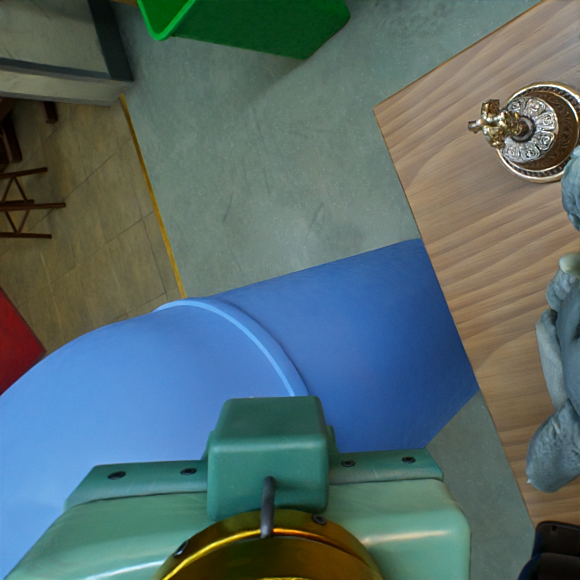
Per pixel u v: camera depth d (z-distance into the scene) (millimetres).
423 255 1204
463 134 489
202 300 755
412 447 892
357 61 1457
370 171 1466
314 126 1564
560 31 434
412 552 129
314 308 817
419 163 518
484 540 1372
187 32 1179
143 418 538
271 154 1673
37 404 550
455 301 509
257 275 1759
